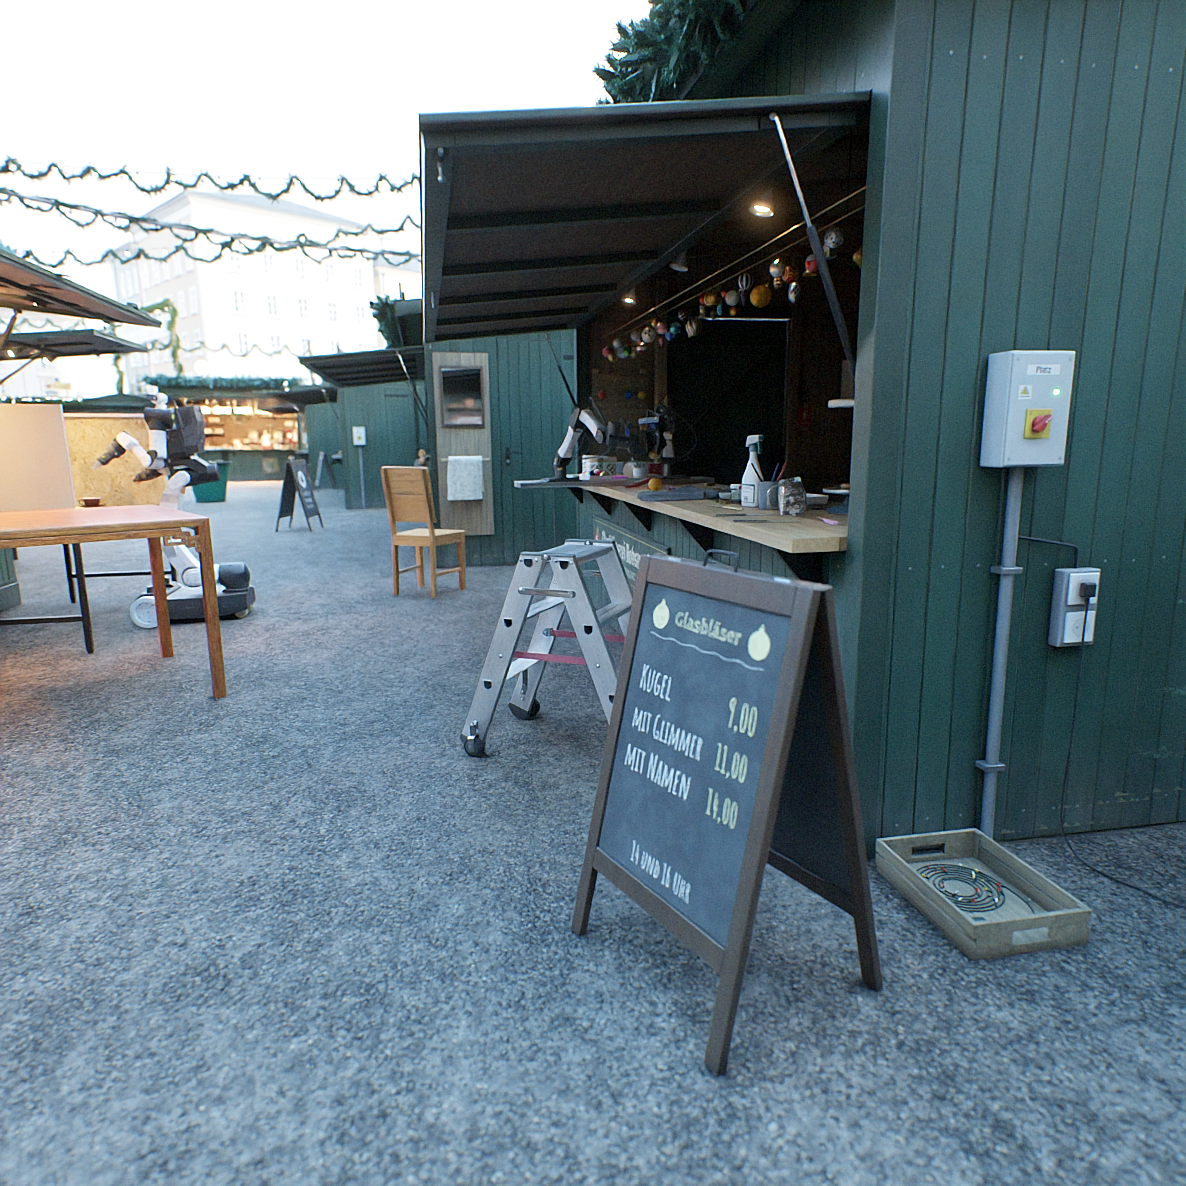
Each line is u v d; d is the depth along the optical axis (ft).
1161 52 6.626
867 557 6.890
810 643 5.102
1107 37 6.512
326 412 62.268
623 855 6.011
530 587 9.371
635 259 11.325
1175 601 7.643
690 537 11.428
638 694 6.088
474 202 8.004
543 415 24.250
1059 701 7.578
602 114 6.111
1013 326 6.800
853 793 5.241
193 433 17.041
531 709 11.277
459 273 10.889
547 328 18.453
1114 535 7.370
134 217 41.708
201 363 75.743
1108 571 7.427
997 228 6.615
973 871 7.167
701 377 19.947
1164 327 7.090
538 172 7.294
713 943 5.108
